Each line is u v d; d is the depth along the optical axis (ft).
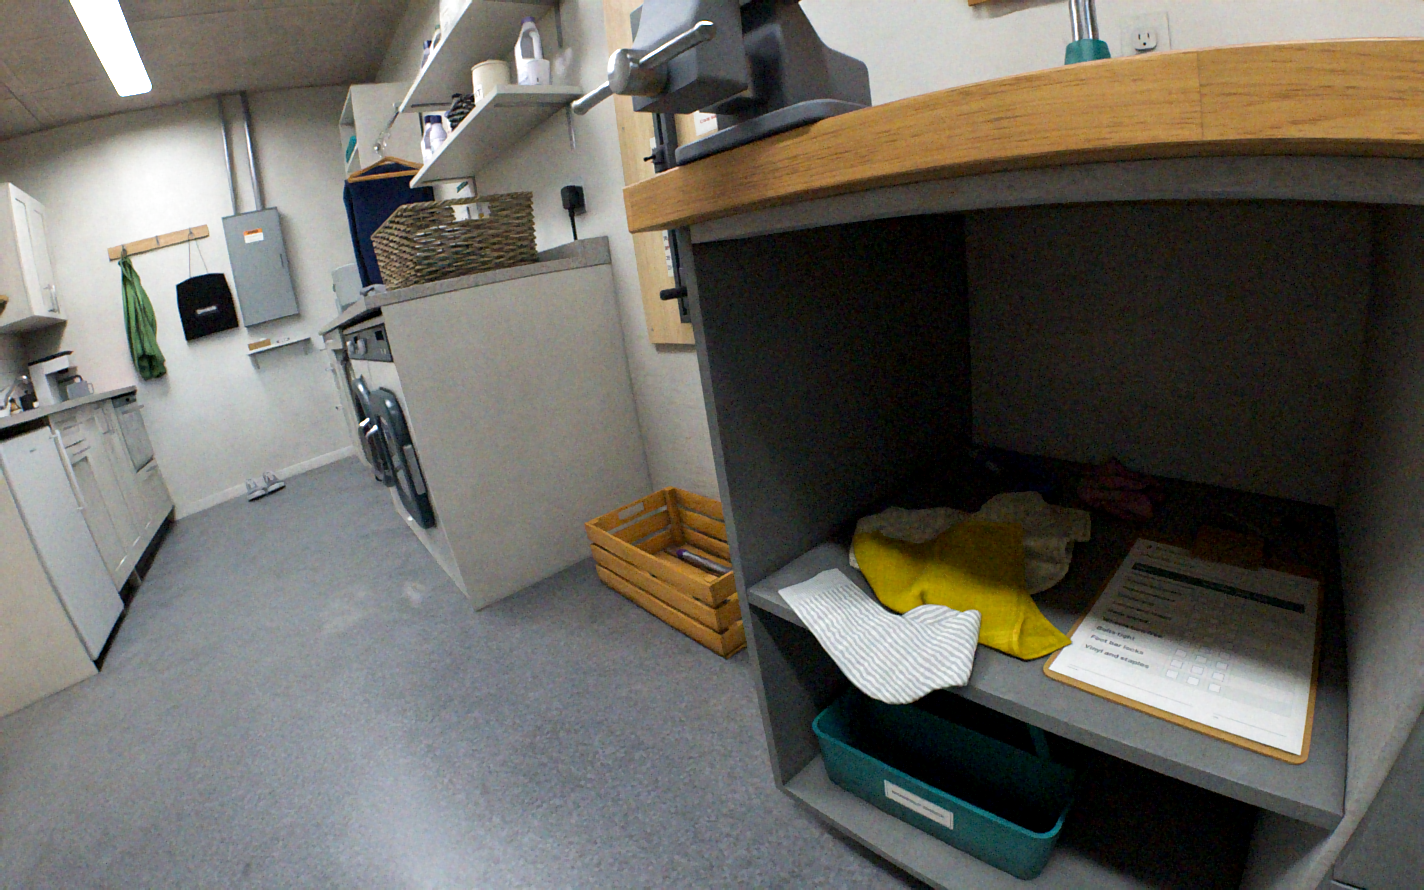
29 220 5.295
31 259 5.386
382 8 7.514
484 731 3.541
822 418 2.353
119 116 6.585
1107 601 1.797
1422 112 0.471
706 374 1.917
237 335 9.465
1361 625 1.251
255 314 9.475
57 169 5.927
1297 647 1.397
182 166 7.837
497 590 5.179
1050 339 2.851
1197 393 2.420
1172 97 0.695
